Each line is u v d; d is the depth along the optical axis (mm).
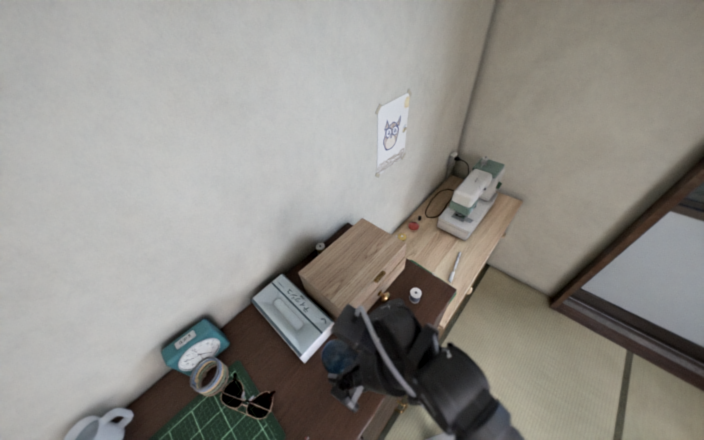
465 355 249
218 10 396
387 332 296
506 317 1684
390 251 700
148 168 419
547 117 1197
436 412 231
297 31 503
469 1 929
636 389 1362
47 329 414
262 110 522
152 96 383
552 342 1556
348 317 353
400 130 968
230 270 649
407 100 911
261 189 609
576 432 1259
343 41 595
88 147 356
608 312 1648
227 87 454
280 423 548
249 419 555
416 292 710
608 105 1036
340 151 763
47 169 336
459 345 1583
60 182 350
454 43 983
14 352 396
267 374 618
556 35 1024
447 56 987
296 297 706
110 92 348
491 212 1440
